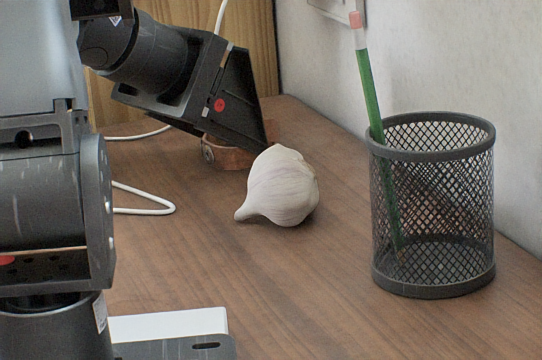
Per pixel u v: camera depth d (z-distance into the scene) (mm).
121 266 733
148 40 804
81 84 515
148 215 818
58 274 509
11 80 488
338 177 864
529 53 668
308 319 641
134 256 747
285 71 1123
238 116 870
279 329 632
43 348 498
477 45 730
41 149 495
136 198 854
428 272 681
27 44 489
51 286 502
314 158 911
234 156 894
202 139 920
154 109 841
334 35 975
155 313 627
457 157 620
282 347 611
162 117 912
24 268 519
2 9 489
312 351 604
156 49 813
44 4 491
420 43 813
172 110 826
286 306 659
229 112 862
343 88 980
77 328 503
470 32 736
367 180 853
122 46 791
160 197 852
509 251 707
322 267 708
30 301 507
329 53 995
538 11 647
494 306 636
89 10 749
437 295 650
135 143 987
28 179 490
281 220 764
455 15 751
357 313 643
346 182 852
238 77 861
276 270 709
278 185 748
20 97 488
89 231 497
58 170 491
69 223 496
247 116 877
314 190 775
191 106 820
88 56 785
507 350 585
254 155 901
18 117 489
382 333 617
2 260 529
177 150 959
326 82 1017
